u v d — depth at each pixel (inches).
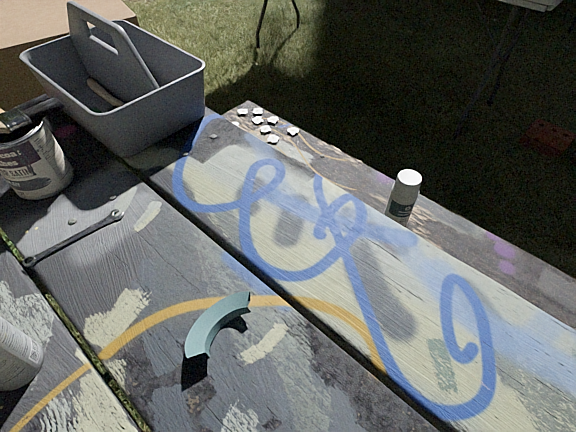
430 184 69.62
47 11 72.25
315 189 27.40
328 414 17.72
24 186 25.97
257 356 19.53
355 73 91.61
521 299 21.49
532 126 73.40
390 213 37.20
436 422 17.93
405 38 107.81
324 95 86.20
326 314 21.01
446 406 17.89
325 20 112.67
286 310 21.20
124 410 18.18
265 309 21.25
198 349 18.89
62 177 27.26
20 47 62.85
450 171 69.66
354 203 26.46
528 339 19.97
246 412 17.81
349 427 17.36
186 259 23.52
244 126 52.60
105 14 70.11
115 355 19.65
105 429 17.42
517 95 88.29
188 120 32.21
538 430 17.21
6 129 23.80
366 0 125.37
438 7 120.95
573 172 69.49
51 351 19.83
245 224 25.32
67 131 32.26
